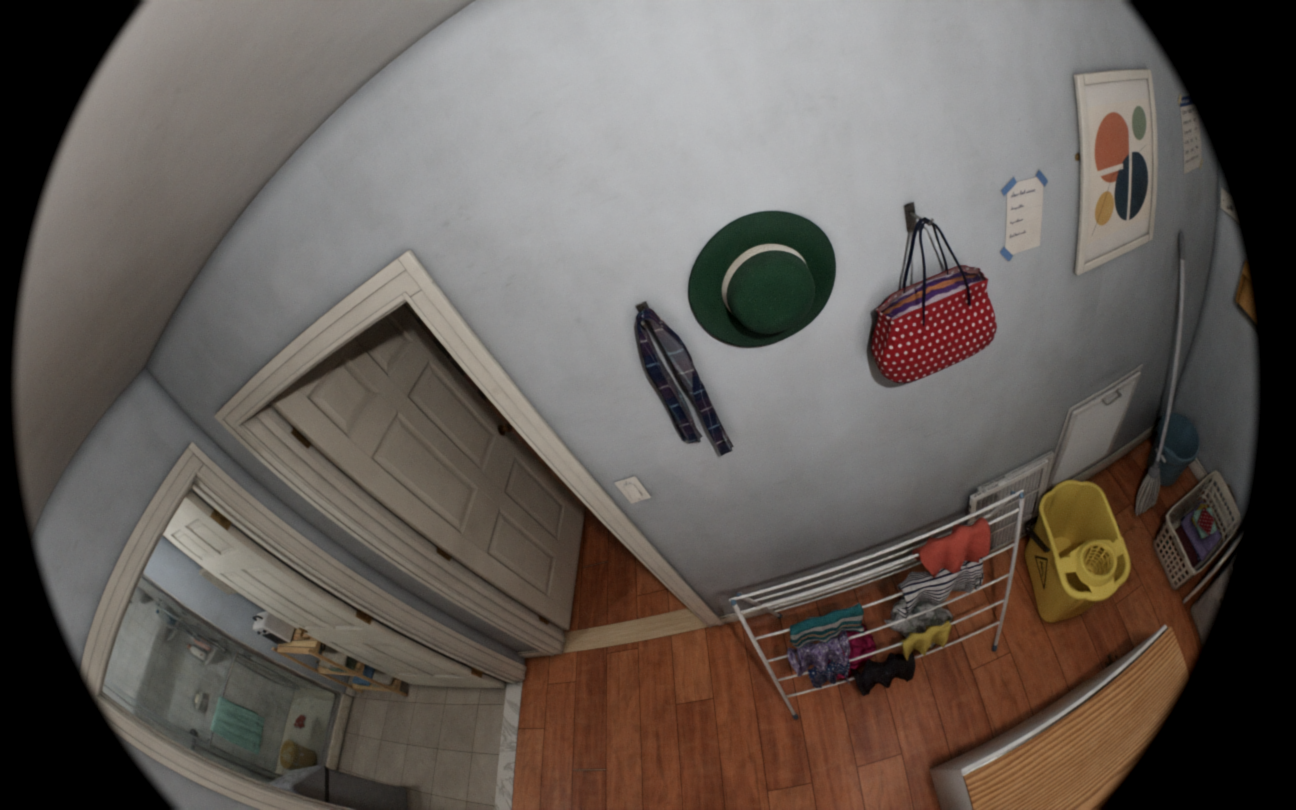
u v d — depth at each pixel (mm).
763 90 658
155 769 402
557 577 2445
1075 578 1252
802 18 572
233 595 2058
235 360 966
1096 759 421
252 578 1475
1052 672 1073
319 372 1439
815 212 799
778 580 1759
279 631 2059
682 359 947
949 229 808
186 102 235
